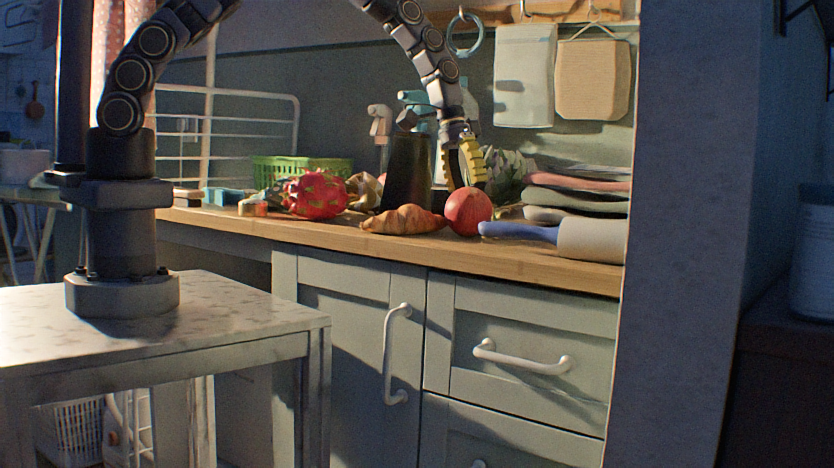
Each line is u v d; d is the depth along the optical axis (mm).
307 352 953
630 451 616
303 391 972
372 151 1607
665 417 593
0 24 3670
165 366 806
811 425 527
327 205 1127
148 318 901
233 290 1099
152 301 911
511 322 862
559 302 814
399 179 1111
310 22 1696
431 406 943
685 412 582
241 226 1141
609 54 1181
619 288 756
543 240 863
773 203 678
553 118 1285
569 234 827
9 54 3813
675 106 567
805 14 826
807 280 545
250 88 1851
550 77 1269
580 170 998
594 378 799
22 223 3673
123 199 884
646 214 592
